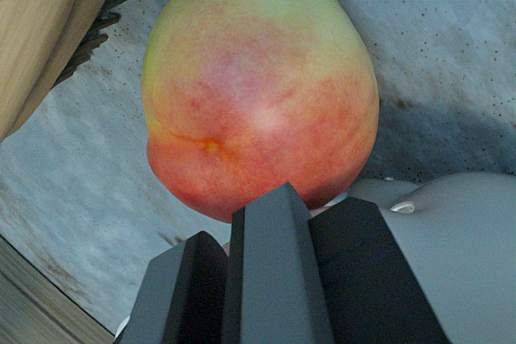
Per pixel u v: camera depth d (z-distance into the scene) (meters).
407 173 0.234
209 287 0.057
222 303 0.057
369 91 0.171
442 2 0.180
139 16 0.244
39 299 0.469
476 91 0.196
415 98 0.210
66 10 0.155
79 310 0.485
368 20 0.198
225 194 0.171
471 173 0.177
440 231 0.142
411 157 0.228
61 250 0.431
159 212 0.333
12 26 0.155
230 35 0.153
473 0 0.174
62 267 0.452
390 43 0.200
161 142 0.178
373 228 0.050
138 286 0.406
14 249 0.477
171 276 0.056
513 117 0.195
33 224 0.427
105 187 0.343
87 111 0.303
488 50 0.183
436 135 0.216
